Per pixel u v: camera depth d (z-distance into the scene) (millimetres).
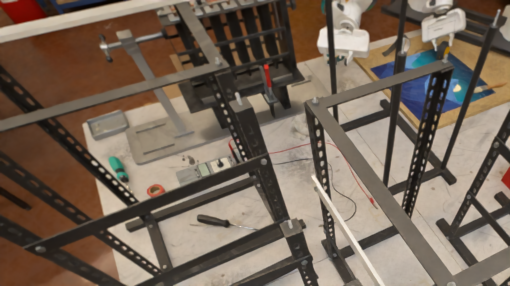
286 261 943
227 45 1016
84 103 479
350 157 446
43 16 2887
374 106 1314
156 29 2998
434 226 1055
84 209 2067
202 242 1003
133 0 603
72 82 2624
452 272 980
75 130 2381
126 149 1168
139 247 988
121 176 1072
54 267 1878
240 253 972
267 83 1057
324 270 971
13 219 2018
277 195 661
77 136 2354
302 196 1095
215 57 544
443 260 998
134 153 1145
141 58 953
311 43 2967
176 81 508
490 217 789
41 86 2591
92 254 1923
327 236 854
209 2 911
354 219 1058
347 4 1085
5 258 1895
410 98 1312
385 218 1064
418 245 385
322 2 1212
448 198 1109
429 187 1129
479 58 788
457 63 1429
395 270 978
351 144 457
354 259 991
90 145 1173
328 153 1188
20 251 1918
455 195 1116
